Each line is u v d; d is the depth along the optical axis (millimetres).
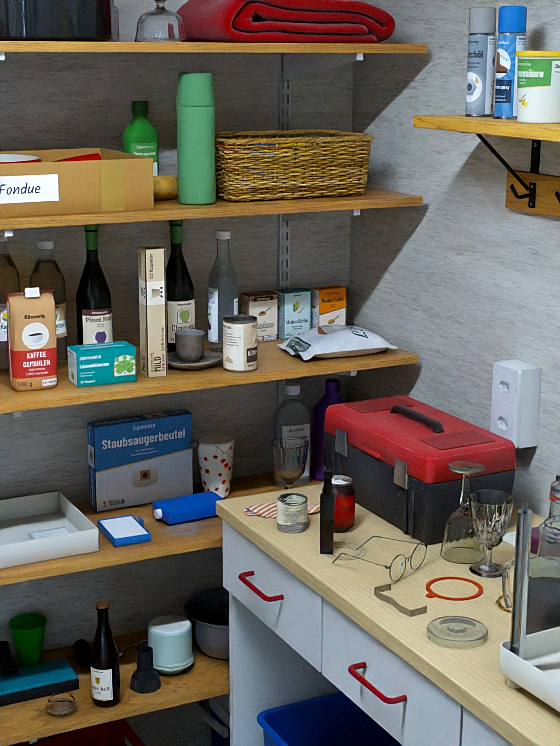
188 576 3149
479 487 2434
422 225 2846
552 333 2478
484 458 2424
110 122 2803
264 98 2955
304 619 2354
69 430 2921
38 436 2891
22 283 2795
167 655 2857
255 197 2671
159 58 2820
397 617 2110
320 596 2286
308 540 2438
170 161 2886
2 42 2308
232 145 2749
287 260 3064
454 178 2716
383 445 2503
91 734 3065
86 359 2574
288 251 3058
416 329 2914
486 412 2704
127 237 2880
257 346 2942
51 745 3023
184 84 2556
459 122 2335
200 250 2968
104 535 2756
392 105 2903
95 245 2717
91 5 2398
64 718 2700
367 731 2892
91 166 2461
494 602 2169
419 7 2765
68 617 3026
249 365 2704
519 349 2578
